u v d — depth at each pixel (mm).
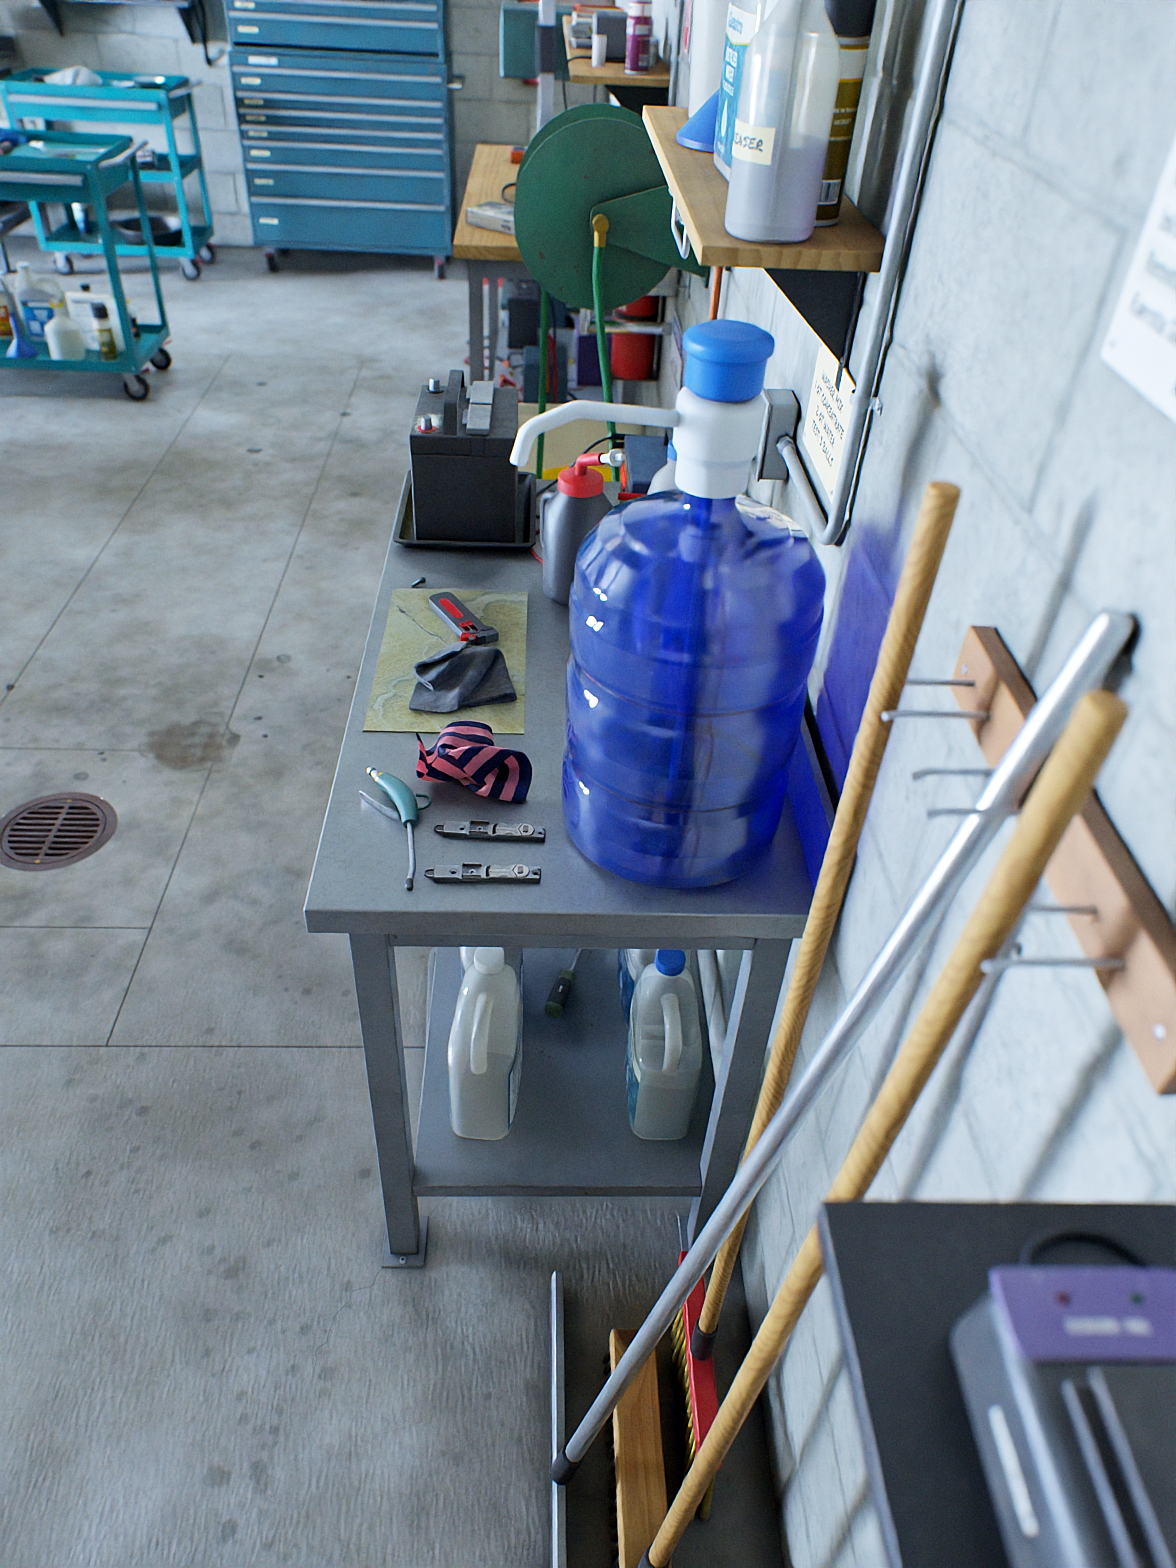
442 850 1312
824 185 1143
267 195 5696
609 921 1252
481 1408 1615
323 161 5604
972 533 906
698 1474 1152
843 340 1265
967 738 908
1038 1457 454
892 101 1139
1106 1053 687
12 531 3609
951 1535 476
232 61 5330
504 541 1912
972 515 907
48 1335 1669
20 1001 2146
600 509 1671
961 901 913
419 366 4981
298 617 3281
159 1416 1590
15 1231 1791
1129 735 667
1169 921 615
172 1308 1707
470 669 1554
